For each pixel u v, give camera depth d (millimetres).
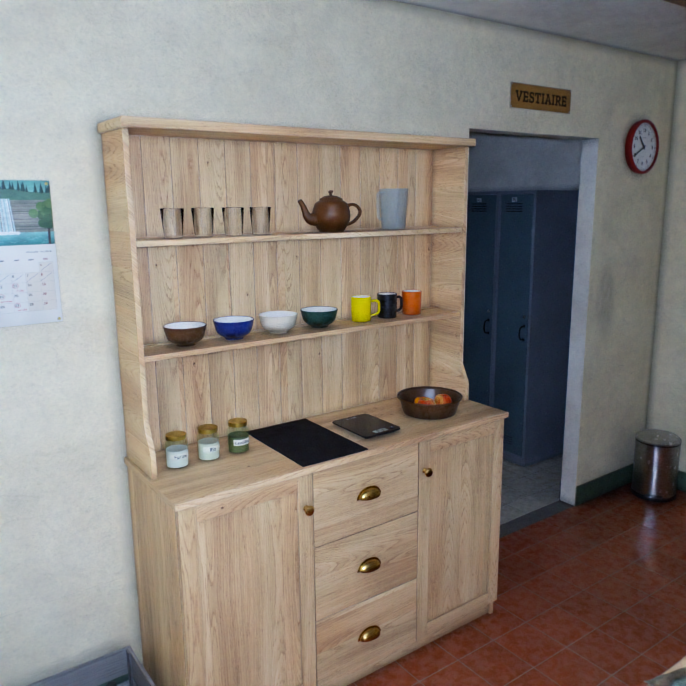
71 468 2143
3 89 1864
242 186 2312
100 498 2214
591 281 3617
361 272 2673
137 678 2247
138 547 2260
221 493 1959
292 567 2183
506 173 4844
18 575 2100
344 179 2554
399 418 2607
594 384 3791
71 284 2052
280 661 2217
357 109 2560
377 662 2524
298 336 2332
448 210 2763
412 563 2502
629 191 3689
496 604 2933
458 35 2794
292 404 2581
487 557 2774
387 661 2555
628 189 3680
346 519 2275
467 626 2784
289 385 2559
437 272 2863
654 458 3870
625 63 3484
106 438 2194
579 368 3726
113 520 2253
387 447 2317
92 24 1970
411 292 2686
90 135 2016
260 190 2355
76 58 1959
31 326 2005
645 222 3829
